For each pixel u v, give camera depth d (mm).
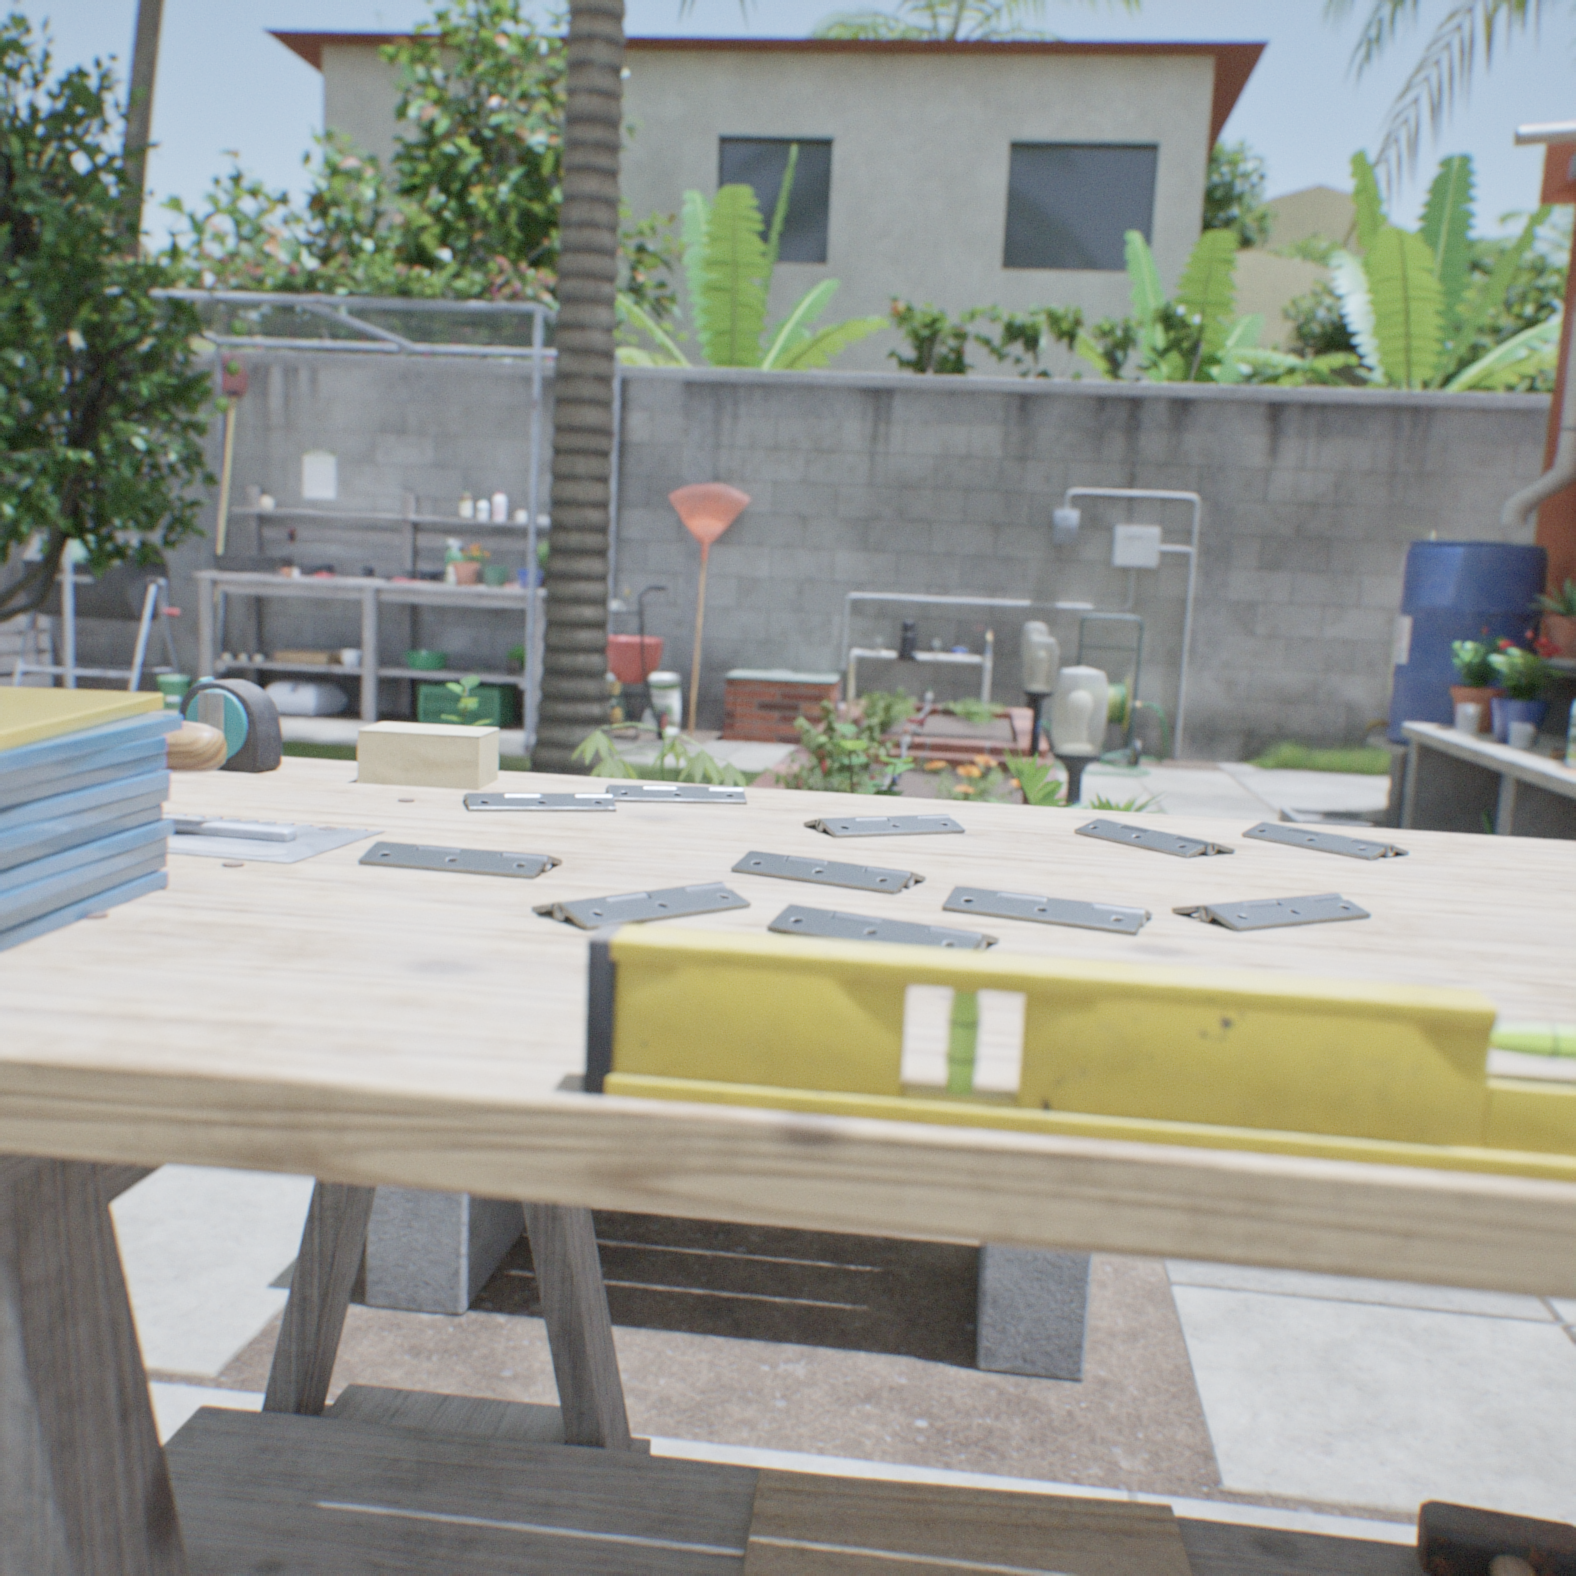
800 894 829
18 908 641
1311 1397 2033
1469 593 6602
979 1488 1139
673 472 9852
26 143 5076
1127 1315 2244
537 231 12860
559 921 737
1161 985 471
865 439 9682
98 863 705
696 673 9702
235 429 10155
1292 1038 471
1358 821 7163
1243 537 9490
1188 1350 2141
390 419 10024
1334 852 1048
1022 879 903
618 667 9249
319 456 10108
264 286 12406
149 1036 538
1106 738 9747
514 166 12055
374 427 10043
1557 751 5179
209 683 1174
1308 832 1085
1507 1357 2171
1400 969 727
